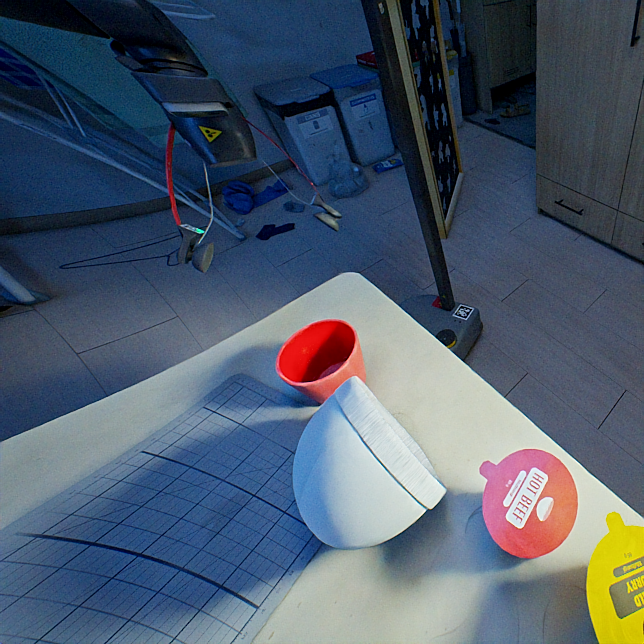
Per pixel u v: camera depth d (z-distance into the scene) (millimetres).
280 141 2350
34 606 460
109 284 1711
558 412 1304
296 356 554
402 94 889
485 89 3038
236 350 639
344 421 365
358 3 2340
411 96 1473
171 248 1879
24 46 1410
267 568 441
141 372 1410
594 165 1672
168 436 542
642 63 1310
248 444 528
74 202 1951
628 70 1355
